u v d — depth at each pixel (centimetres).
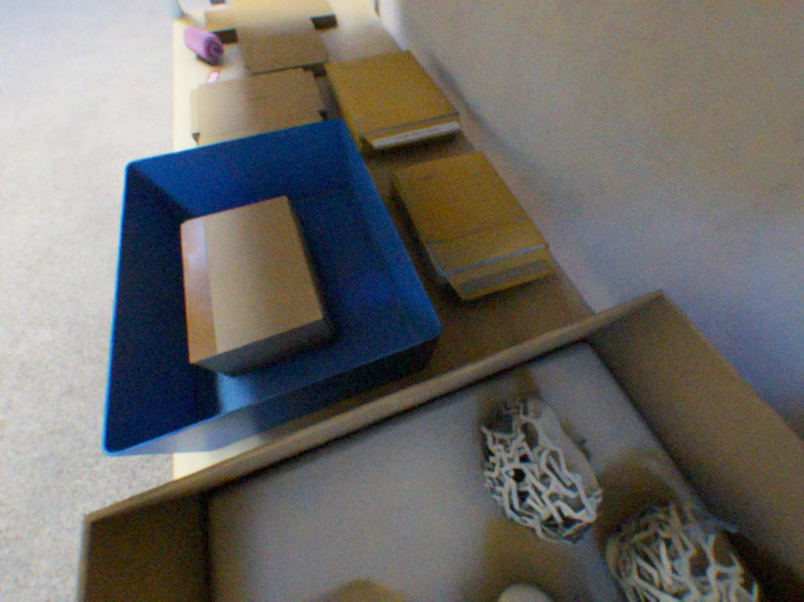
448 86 69.3
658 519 18.4
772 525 18.7
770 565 19.5
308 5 82.9
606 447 23.6
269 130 54.8
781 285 26.3
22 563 47.1
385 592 19.4
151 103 106.7
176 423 30.1
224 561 20.0
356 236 47.4
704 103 27.5
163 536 17.9
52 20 136.6
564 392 25.5
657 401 23.6
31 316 67.1
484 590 19.5
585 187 42.3
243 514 21.2
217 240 36.6
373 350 38.5
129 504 14.5
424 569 19.9
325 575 19.7
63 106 105.1
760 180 25.6
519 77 47.9
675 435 23.1
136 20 137.7
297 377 36.8
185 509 20.3
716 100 26.7
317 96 60.3
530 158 51.0
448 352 38.9
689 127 29.1
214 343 30.3
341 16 86.0
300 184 48.1
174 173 39.5
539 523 17.8
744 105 25.1
